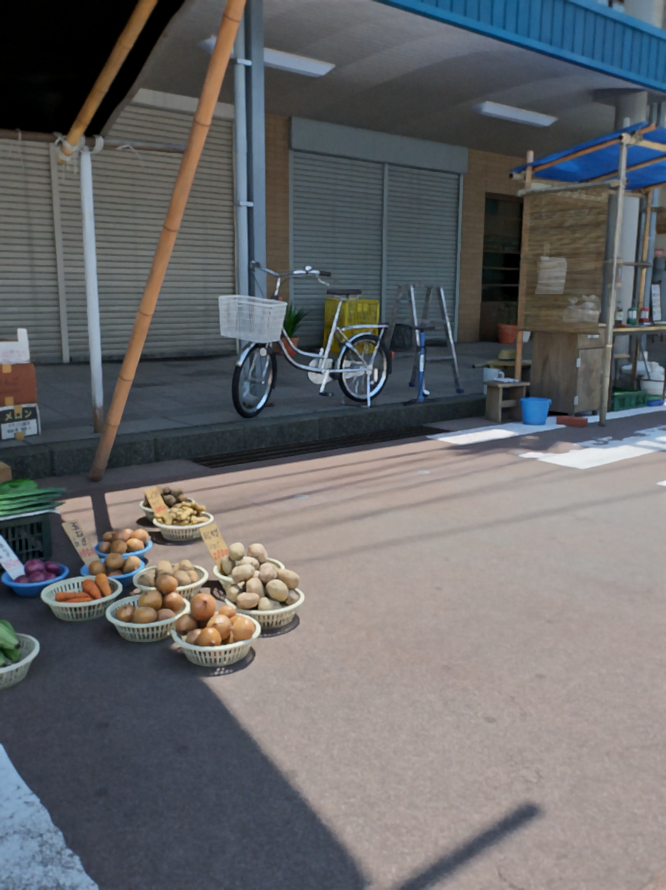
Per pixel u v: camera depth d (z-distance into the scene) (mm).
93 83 3810
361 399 5760
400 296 6369
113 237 7491
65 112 3955
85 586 2451
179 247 7941
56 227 7104
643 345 8702
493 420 6033
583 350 6043
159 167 7673
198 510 3194
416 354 6281
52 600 2429
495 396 5985
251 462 4542
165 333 7996
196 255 8076
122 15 3432
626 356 7726
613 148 5765
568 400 6136
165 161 7700
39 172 6969
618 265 5573
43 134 4041
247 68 5243
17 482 2969
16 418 4332
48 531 2803
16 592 2534
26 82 3611
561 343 6121
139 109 7451
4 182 6800
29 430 4410
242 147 5266
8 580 2569
